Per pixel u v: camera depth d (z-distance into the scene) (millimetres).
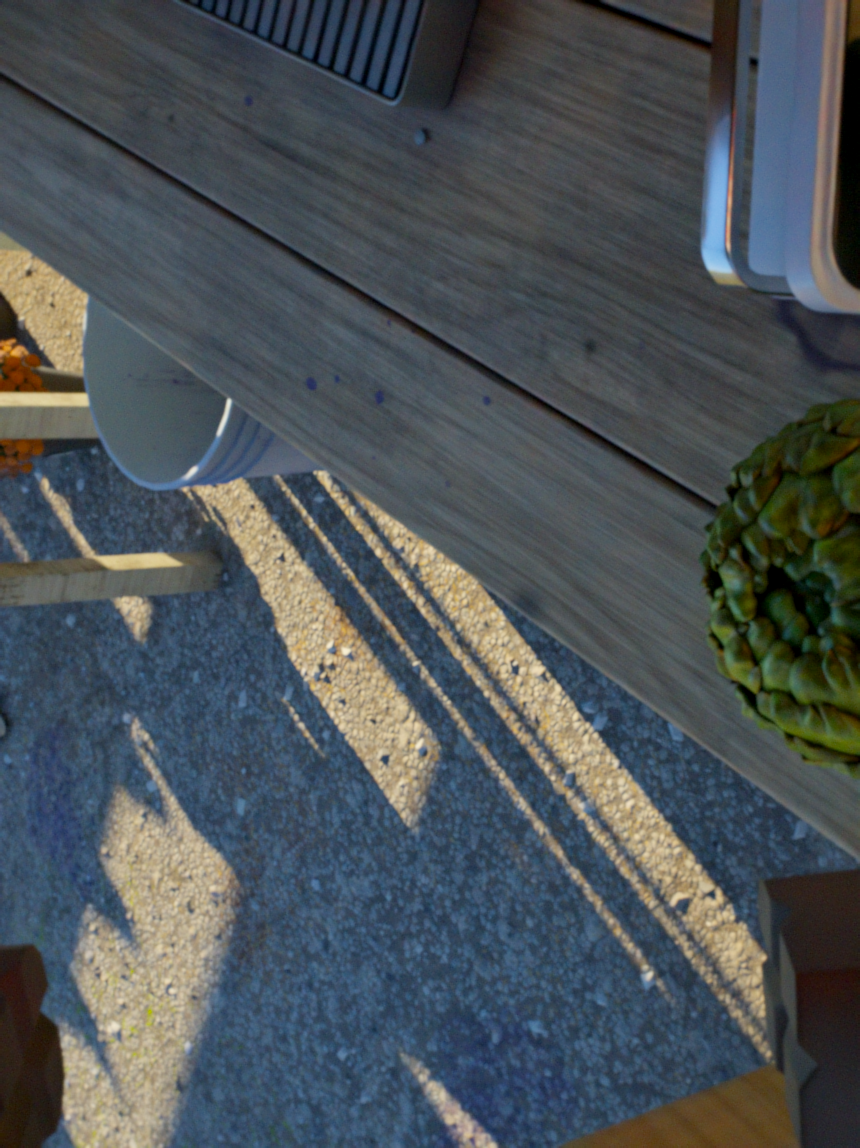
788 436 564
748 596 562
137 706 2698
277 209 888
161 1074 2711
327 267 862
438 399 807
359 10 787
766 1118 351
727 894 1862
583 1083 2037
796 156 500
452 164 791
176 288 958
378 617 2259
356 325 847
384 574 2245
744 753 689
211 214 930
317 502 2334
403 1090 2280
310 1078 2428
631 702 1946
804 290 505
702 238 521
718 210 514
